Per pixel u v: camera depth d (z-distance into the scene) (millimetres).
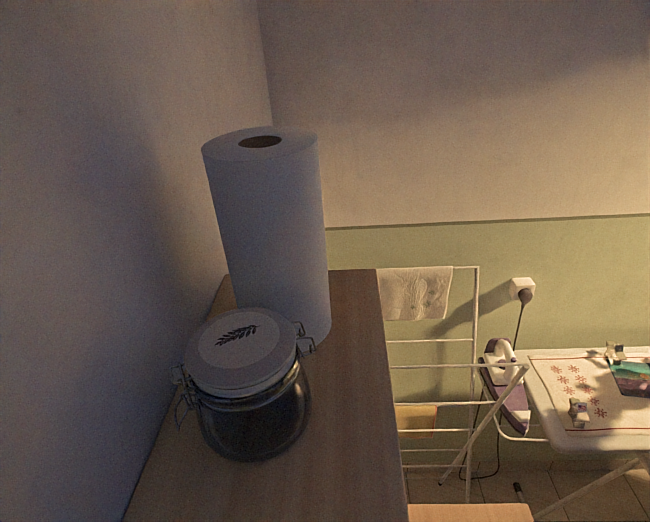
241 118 770
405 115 1077
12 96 242
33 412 248
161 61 441
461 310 1431
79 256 295
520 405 1217
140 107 392
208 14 602
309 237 409
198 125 544
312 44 992
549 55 993
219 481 352
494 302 1408
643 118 1067
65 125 286
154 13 429
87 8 316
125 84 367
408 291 1267
